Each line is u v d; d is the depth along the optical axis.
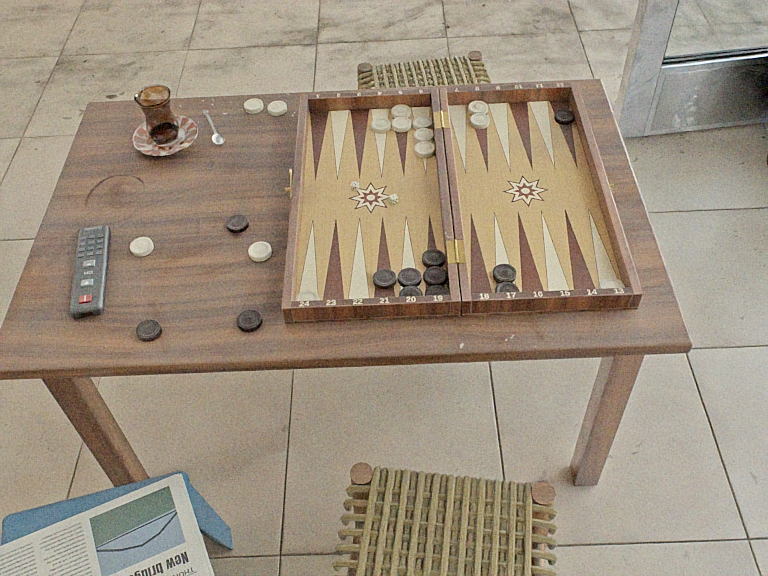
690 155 1.965
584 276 1.074
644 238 1.125
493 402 1.518
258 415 1.516
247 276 1.110
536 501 1.060
